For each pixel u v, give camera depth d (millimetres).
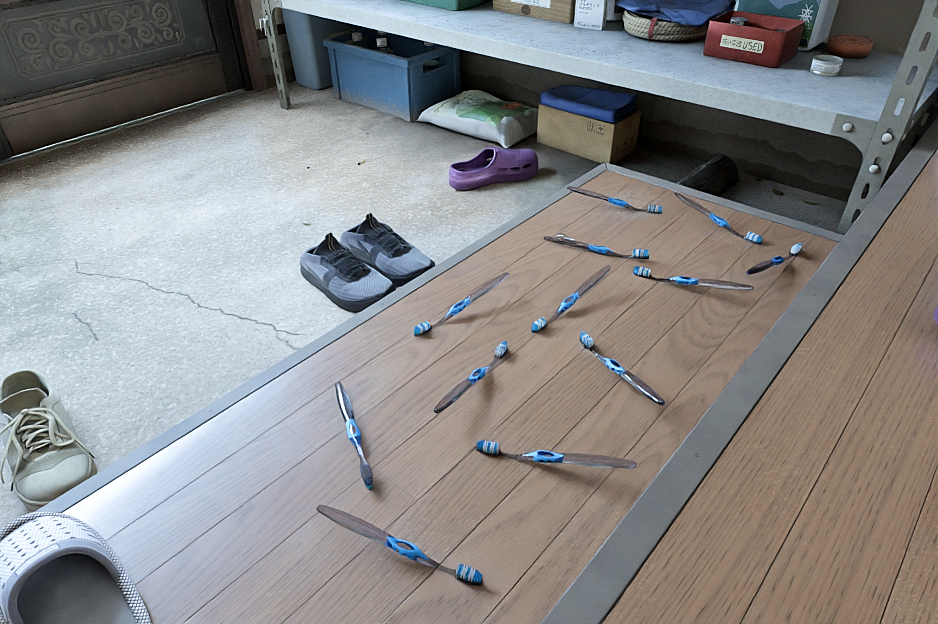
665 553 486
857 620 444
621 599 458
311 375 891
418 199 1670
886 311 721
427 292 1045
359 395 859
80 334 1242
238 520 707
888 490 530
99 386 1125
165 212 1630
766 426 587
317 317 1276
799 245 1123
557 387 867
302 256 1362
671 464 552
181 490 739
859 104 1141
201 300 1326
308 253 1330
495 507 717
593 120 1782
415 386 871
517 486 739
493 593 636
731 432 580
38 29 1821
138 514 714
